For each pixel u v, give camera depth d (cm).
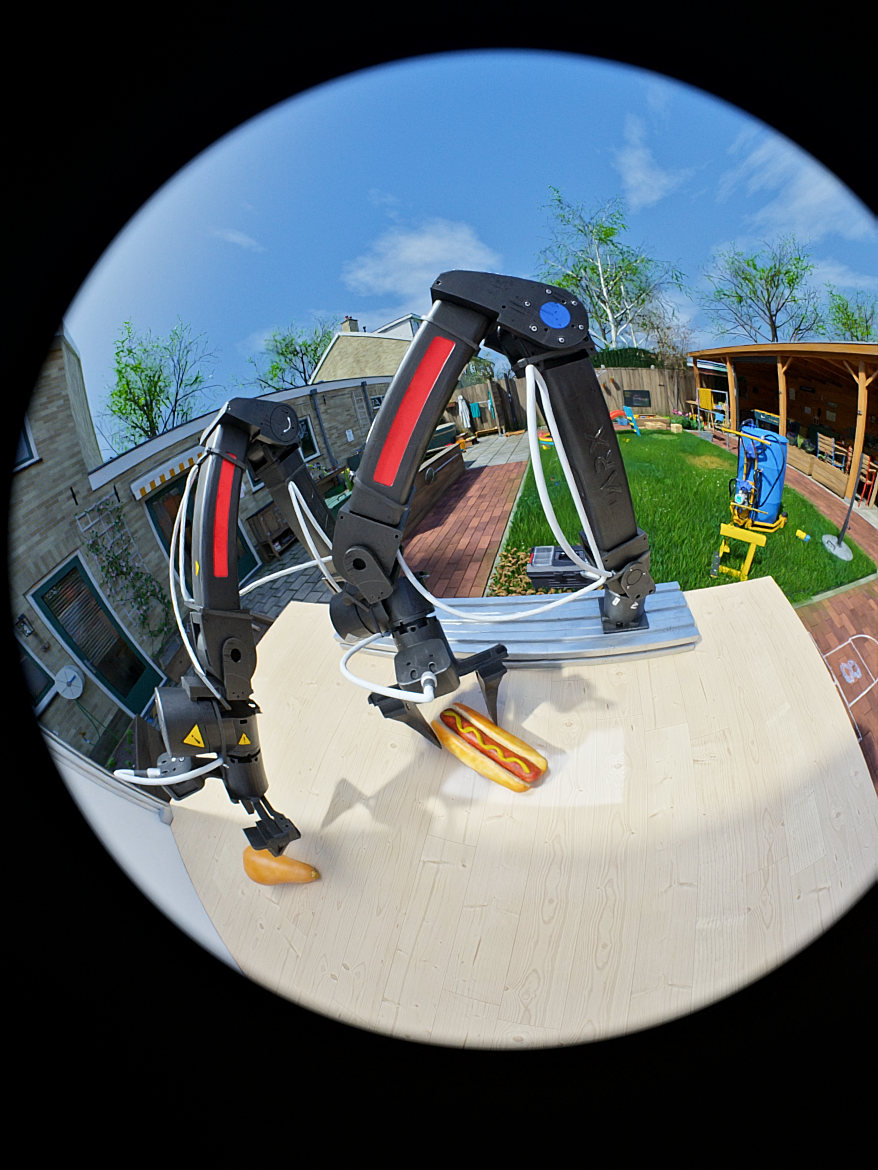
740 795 10.9
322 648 46.9
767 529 155.5
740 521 167.2
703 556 154.9
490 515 296.3
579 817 17.2
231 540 15.5
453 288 11.6
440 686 18.4
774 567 129.0
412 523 304.3
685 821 12.0
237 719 10.8
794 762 9.2
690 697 25.7
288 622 56.6
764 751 13.5
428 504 343.7
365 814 18.2
